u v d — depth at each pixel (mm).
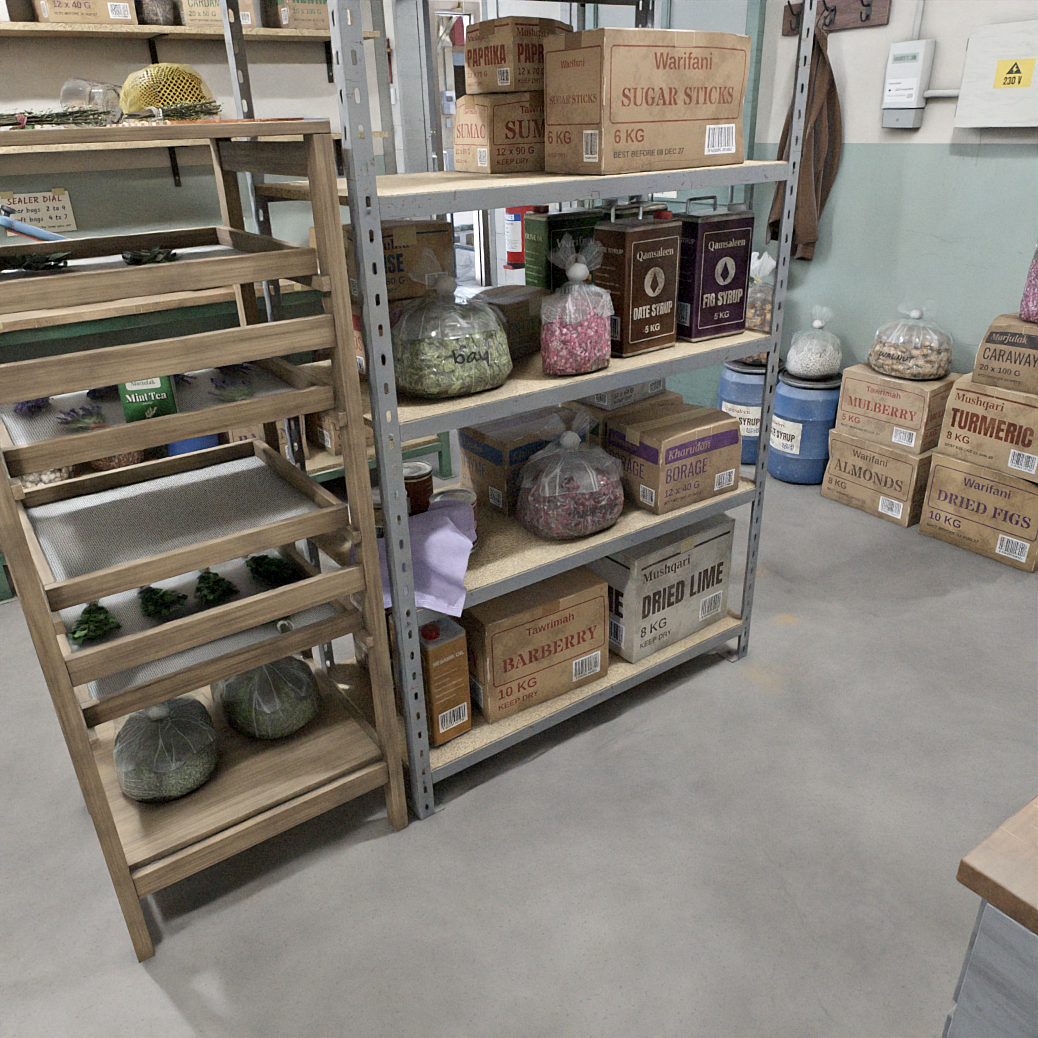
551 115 1647
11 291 1115
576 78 1564
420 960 1543
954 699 2170
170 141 2915
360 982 1508
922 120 2894
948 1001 1442
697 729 2096
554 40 1586
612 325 1814
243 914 1645
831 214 3268
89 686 1473
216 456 1806
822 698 2191
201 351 1251
